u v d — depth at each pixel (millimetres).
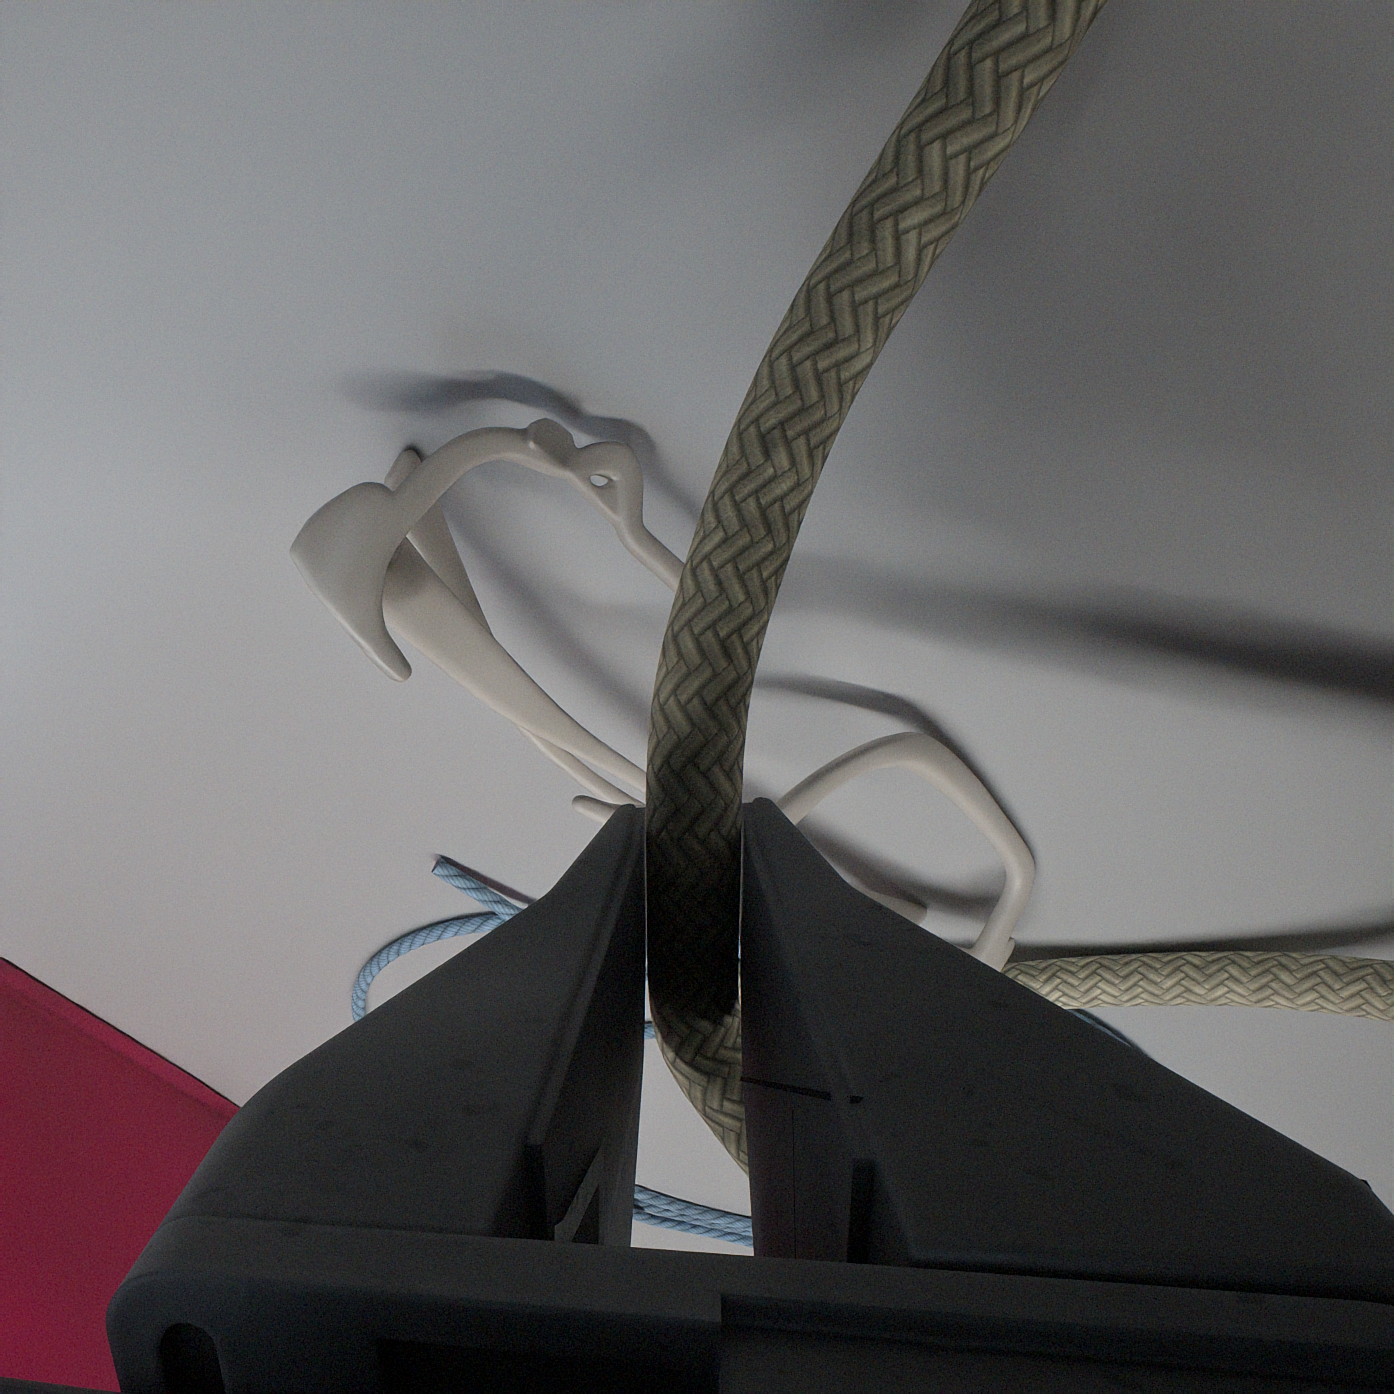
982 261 122
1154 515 139
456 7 119
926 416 138
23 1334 367
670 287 135
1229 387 125
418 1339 58
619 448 149
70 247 156
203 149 139
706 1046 123
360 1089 76
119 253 154
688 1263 56
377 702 214
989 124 95
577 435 155
